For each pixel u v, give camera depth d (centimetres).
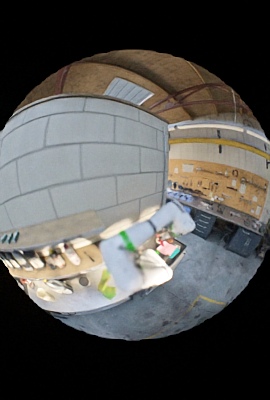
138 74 48.0
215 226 199.2
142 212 88.1
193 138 149.5
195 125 108.8
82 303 25.9
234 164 128.4
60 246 45.2
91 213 50.4
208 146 183.7
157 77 54.7
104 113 41.3
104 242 36.5
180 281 97.3
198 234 202.0
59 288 24.6
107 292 44.4
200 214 189.5
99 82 60.1
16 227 19.5
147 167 76.4
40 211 34.1
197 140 143.7
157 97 120.7
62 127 30.1
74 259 38.4
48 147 29.6
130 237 37.1
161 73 40.9
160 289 91.1
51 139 28.8
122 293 45.5
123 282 19.7
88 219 44.2
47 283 19.9
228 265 74.1
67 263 38.4
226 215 136.2
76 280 49.0
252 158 62.8
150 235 40.9
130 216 79.8
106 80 59.1
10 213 16.0
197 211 196.1
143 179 77.4
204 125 94.6
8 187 14.0
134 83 76.7
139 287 19.8
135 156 66.0
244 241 70.5
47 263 29.3
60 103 20.5
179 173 295.7
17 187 20.3
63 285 29.8
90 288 45.1
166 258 71.9
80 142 40.5
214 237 177.8
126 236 37.4
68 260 41.0
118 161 58.9
